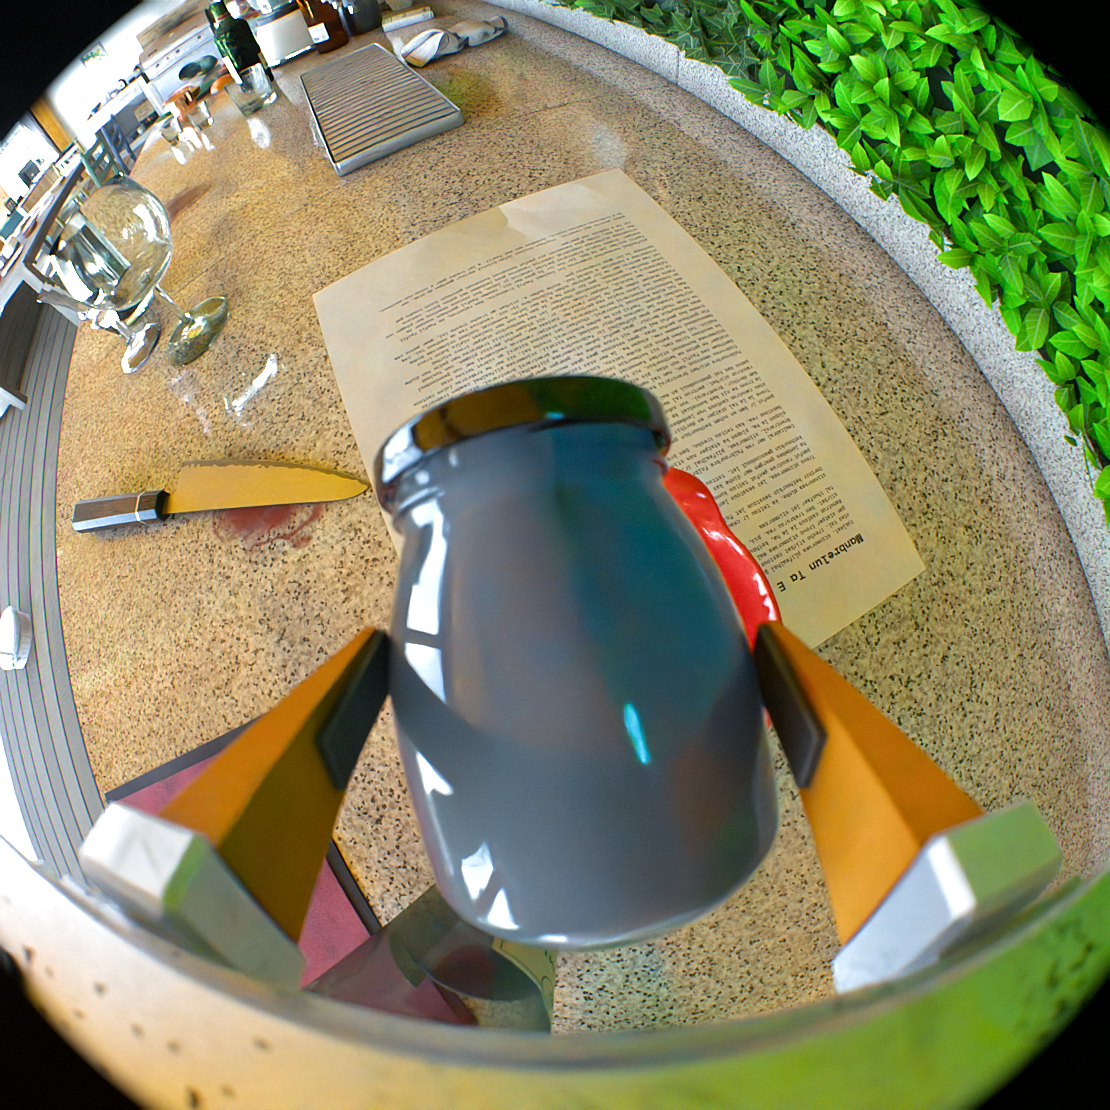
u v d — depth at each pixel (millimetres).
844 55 197
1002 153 155
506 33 514
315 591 314
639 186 378
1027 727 249
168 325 398
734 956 240
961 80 125
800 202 366
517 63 470
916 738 261
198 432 356
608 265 355
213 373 369
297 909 53
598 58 462
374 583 312
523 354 341
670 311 341
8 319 1598
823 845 60
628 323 341
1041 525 282
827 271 344
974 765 250
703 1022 227
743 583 228
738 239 356
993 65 93
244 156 480
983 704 260
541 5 484
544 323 346
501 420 77
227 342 376
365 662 86
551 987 150
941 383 315
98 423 380
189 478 335
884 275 341
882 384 317
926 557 287
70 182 1315
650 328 339
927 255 302
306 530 325
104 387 392
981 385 312
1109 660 246
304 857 59
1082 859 204
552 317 347
